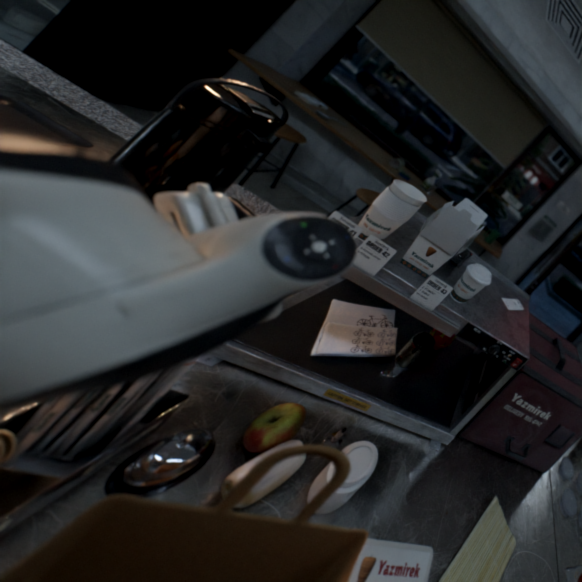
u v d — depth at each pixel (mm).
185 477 337
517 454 680
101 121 612
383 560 369
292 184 2028
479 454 668
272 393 464
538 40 1922
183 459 329
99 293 138
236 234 182
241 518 239
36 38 1164
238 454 384
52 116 545
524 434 708
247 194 761
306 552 270
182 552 231
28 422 269
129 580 225
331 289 678
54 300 124
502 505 611
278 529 253
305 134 1977
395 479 500
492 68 2338
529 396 683
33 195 120
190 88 466
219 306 166
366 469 437
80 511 278
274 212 783
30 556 171
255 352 464
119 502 206
